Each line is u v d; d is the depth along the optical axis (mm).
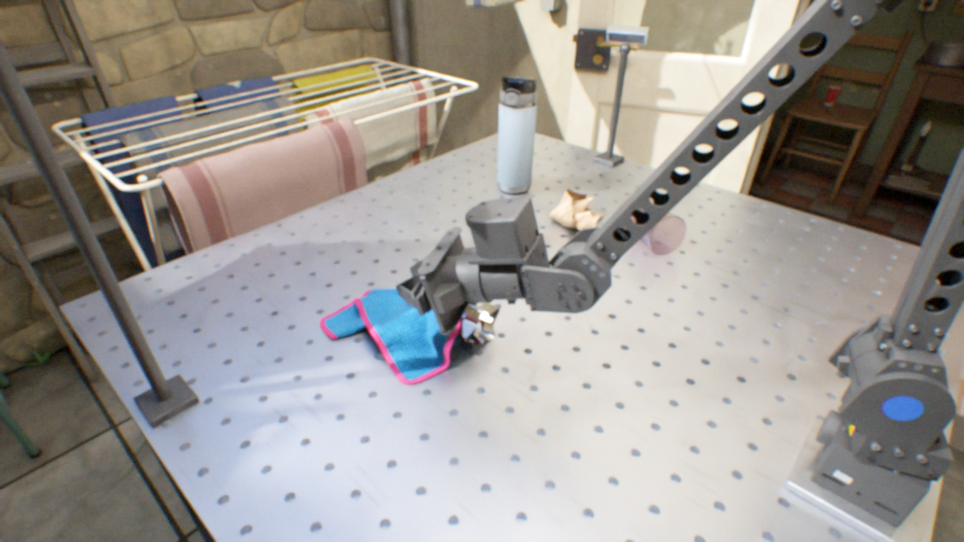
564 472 595
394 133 1518
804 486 566
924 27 2670
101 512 1404
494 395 691
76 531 1360
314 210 1123
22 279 1755
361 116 1413
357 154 1235
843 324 811
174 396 672
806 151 3281
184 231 1070
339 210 1123
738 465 602
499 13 2059
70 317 822
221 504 573
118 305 577
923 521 545
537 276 553
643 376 719
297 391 696
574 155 1383
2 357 1805
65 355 1910
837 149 3168
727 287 892
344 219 1090
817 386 704
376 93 1448
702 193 1195
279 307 845
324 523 544
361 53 2401
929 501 563
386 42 2469
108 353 755
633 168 1313
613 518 549
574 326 807
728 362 742
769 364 738
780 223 1079
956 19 2577
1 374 1749
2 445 1581
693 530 538
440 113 2539
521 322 815
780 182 3168
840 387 702
